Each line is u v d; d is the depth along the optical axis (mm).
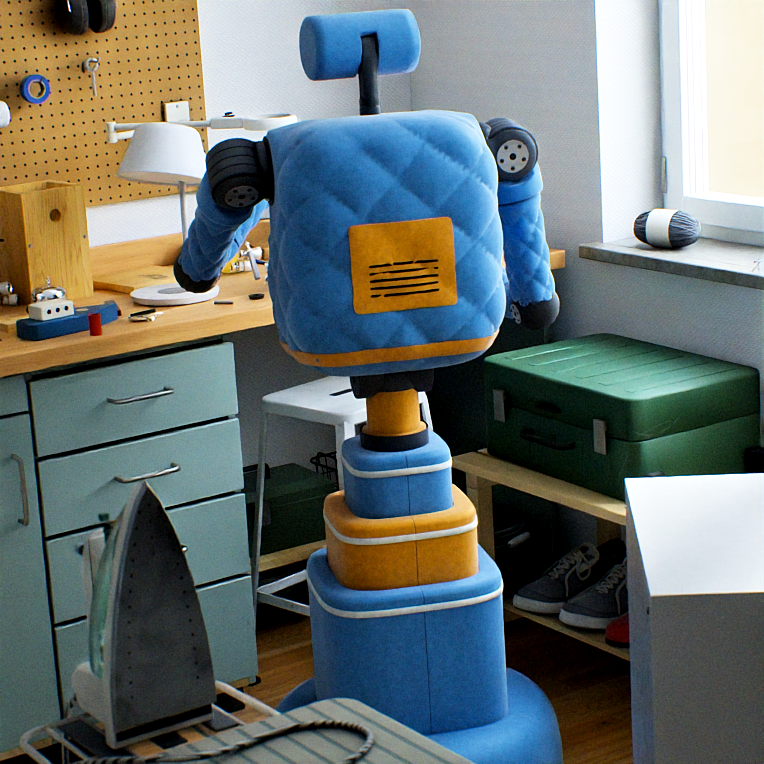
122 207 4521
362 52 3530
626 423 3820
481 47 4646
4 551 3812
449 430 4900
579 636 4119
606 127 4354
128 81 4450
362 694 3594
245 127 4223
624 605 4144
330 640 3615
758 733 2370
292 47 4706
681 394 3854
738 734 2371
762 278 3935
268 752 1919
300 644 4610
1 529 3801
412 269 3436
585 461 3950
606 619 4108
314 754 1908
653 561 2453
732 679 2355
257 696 4322
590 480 3947
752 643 2343
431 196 3429
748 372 3951
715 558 2450
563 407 3982
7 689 3863
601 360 4118
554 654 4455
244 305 4059
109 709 1961
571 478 4001
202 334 3960
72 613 3917
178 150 4042
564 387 3968
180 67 4518
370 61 3537
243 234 3877
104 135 4438
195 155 4066
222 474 4063
